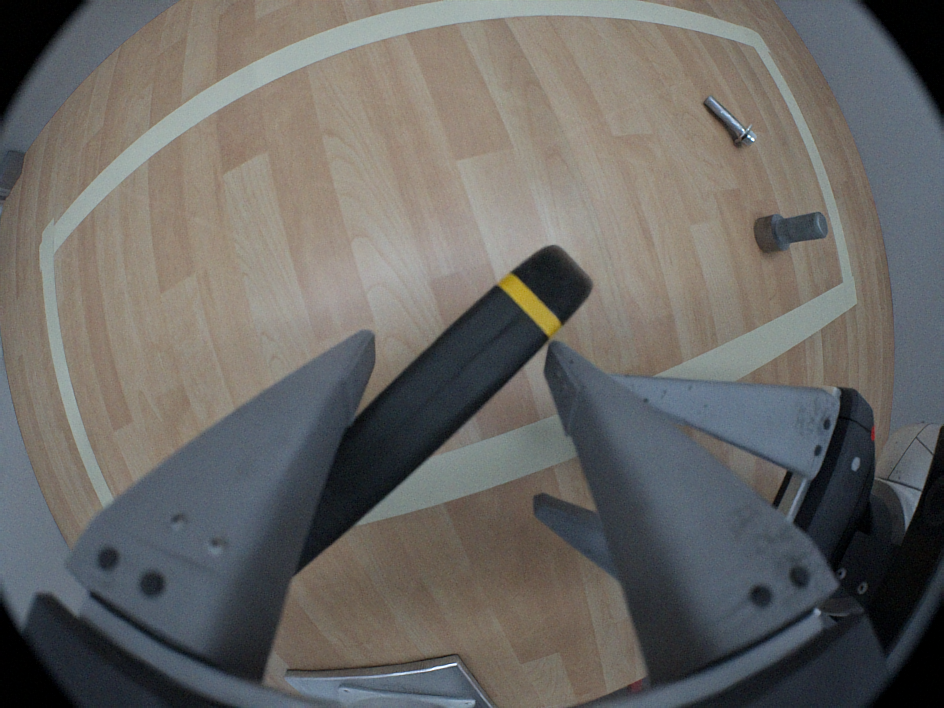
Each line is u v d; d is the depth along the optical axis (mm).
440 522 216
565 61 186
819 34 156
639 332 213
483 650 236
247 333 191
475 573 223
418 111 184
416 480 211
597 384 93
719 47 191
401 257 195
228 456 53
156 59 144
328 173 184
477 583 225
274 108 173
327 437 76
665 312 213
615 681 264
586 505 224
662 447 67
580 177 198
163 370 186
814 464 89
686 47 189
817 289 228
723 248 213
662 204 205
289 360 195
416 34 174
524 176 195
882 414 274
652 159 200
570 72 188
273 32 161
